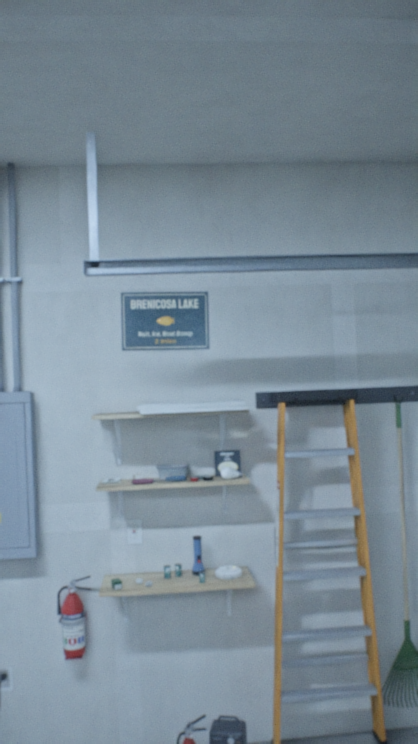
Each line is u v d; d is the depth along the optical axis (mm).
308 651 3180
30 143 2850
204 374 3180
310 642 3183
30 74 2229
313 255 2492
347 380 3238
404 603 3166
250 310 3208
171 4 1854
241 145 2985
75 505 3109
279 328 3217
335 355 3236
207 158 3138
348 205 3266
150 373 3158
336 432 3225
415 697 3218
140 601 3120
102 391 3136
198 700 3129
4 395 2982
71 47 2065
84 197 3157
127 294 3156
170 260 2479
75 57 2129
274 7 1889
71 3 1826
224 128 2780
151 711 3108
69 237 3145
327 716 3178
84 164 3147
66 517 3103
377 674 3013
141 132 2786
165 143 2923
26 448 2983
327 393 3027
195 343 3176
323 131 2853
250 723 3146
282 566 2992
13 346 3050
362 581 3103
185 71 2260
